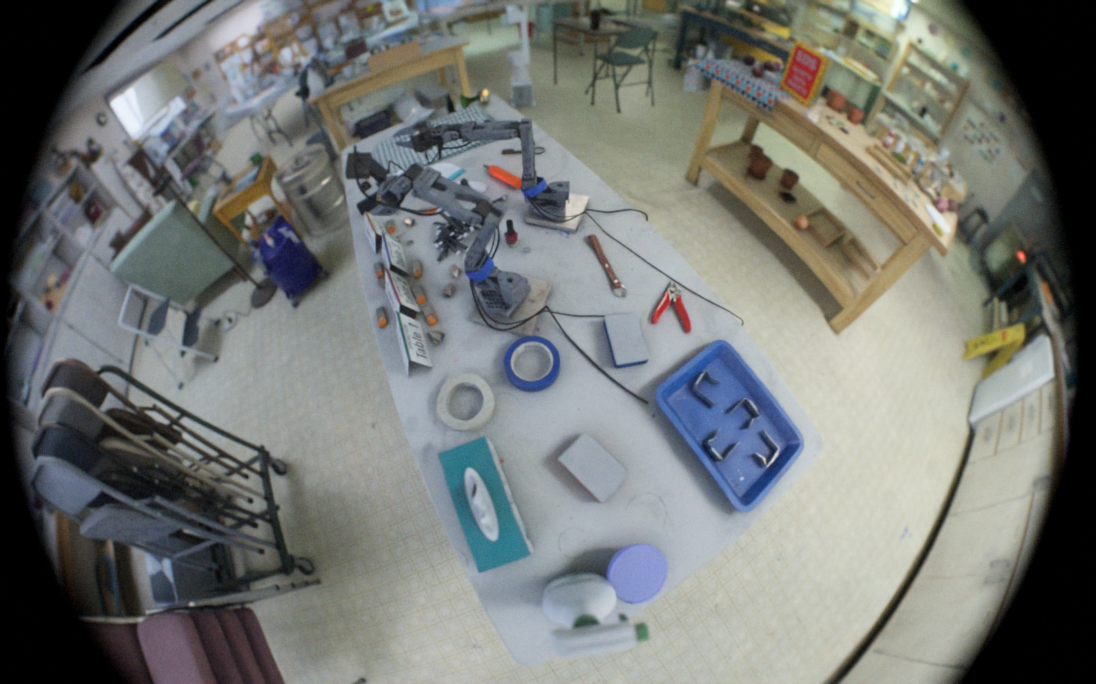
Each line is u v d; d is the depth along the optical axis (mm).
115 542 851
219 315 1741
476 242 567
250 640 536
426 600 1016
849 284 1324
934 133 1746
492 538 446
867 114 2674
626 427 602
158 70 538
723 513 510
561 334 700
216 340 1639
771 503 506
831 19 2246
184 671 245
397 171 1014
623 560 439
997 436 682
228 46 3172
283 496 1195
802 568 952
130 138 1733
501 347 692
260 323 1674
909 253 880
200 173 3281
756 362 646
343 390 1447
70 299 886
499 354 684
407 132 660
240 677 373
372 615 970
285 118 3556
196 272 1514
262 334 1633
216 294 1846
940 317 1465
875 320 1489
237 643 464
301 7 3447
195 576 729
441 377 665
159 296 1248
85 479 266
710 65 1328
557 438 599
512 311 708
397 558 1095
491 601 463
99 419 393
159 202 2135
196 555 799
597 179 946
